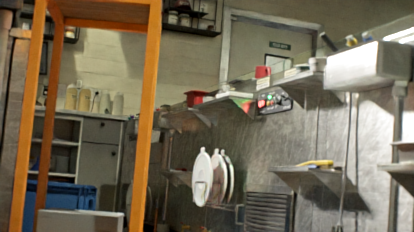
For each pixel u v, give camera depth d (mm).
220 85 6135
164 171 3620
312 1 6562
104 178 5247
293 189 2387
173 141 3996
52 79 2274
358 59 1878
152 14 1954
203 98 3253
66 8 2189
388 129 1921
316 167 2113
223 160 2957
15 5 2014
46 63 5586
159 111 3883
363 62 1851
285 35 6506
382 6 6852
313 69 2186
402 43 1803
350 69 1913
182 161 3779
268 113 2723
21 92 2206
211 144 3352
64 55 5666
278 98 2631
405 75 1806
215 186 3010
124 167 5192
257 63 6375
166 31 6005
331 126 2237
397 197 1777
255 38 6390
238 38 6327
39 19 1931
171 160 3886
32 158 5341
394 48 1801
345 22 6676
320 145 2293
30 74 1911
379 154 1949
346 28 6674
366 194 1989
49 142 2250
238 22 6341
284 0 6453
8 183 2168
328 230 2174
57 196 3543
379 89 1989
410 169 1587
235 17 6308
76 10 2205
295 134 2484
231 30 6302
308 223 2307
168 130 3969
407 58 1813
